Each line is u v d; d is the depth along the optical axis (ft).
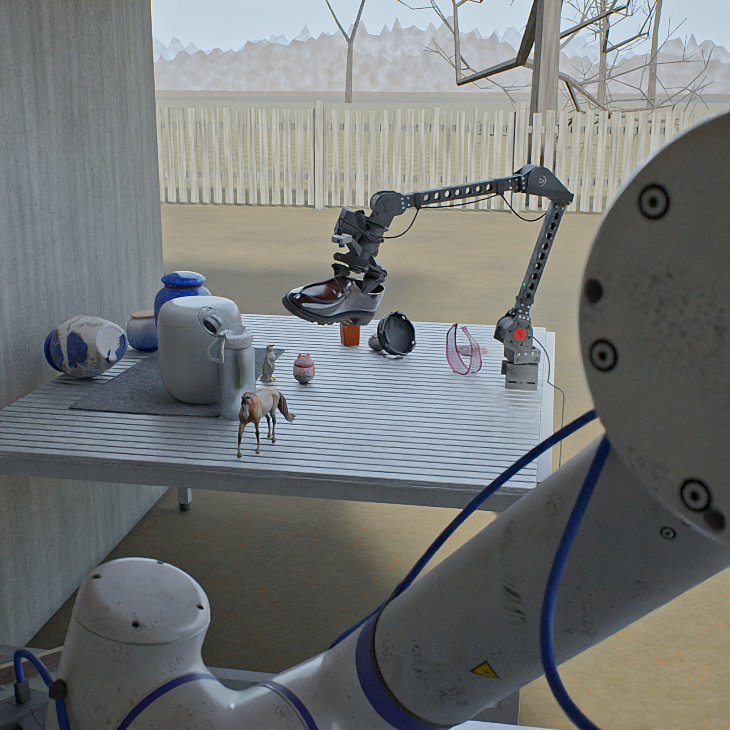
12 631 9.224
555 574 1.734
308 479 7.030
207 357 8.192
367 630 2.465
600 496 1.823
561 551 1.754
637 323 1.032
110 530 11.333
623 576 1.837
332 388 8.965
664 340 1.013
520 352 8.853
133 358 9.909
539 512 1.965
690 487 1.020
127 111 11.242
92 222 10.485
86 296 10.428
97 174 10.549
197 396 8.313
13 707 2.924
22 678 2.950
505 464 7.195
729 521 0.997
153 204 12.145
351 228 8.301
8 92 8.700
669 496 1.043
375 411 8.336
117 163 11.041
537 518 1.964
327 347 10.335
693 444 1.010
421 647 2.239
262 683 2.536
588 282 1.078
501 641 2.075
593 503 1.836
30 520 9.463
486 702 2.271
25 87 8.984
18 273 9.019
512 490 6.803
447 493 6.911
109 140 10.805
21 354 9.143
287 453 7.384
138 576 2.575
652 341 1.023
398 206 8.336
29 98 9.064
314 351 10.179
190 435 7.748
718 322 0.968
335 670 2.531
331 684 2.508
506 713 7.268
